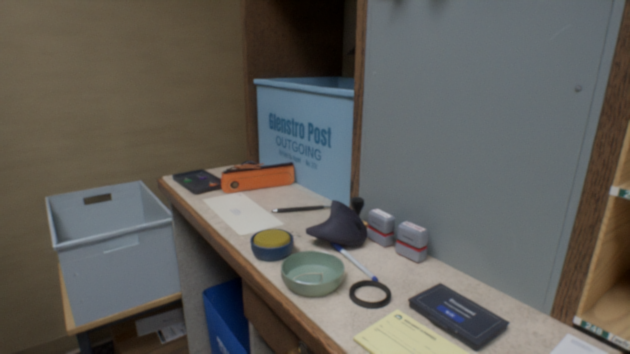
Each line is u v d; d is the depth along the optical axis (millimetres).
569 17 452
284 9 1187
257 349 795
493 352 472
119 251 1144
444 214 661
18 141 1311
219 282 1329
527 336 499
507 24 514
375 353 463
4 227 1352
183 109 1624
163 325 1497
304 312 546
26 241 1405
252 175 1013
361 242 722
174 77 1567
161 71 1531
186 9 1523
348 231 708
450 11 581
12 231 1370
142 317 1547
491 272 605
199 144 1708
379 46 713
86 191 1453
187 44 1562
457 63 588
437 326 518
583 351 470
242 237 767
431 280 626
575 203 485
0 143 1282
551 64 479
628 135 426
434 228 684
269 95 1124
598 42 433
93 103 1419
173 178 1096
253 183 1022
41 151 1360
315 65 1310
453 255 660
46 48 1288
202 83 1642
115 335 1442
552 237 517
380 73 723
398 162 727
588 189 470
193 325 1313
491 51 540
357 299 563
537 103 502
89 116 1422
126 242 1598
